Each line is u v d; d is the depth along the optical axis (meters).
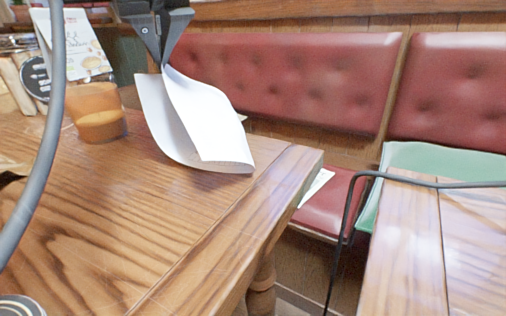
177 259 0.193
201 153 0.223
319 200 0.667
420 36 0.655
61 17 0.130
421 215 0.222
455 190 0.249
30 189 0.098
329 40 0.757
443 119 0.706
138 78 0.277
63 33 0.130
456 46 0.617
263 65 0.906
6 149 0.373
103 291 0.173
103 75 0.448
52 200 0.263
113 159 0.333
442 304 0.156
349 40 0.730
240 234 0.212
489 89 0.627
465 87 0.655
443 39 0.629
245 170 0.292
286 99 0.923
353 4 0.702
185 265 0.188
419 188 0.254
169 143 0.315
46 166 0.106
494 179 0.505
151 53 0.280
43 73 0.477
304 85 0.863
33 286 0.178
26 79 0.461
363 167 0.874
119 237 0.215
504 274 0.171
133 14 0.236
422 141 0.761
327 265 0.701
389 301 0.159
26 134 0.420
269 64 0.890
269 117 1.004
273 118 1.001
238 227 0.219
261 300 0.447
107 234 0.218
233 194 0.258
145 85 0.288
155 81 0.305
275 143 0.353
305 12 0.773
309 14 0.770
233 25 0.929
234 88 1.025
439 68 0.655
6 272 0.189
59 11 0.130
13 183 0.294
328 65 0.793
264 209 0.237
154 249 0.202
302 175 0.283
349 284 0.693
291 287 0.847
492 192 0.244
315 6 0.752
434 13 0.629
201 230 0.217
